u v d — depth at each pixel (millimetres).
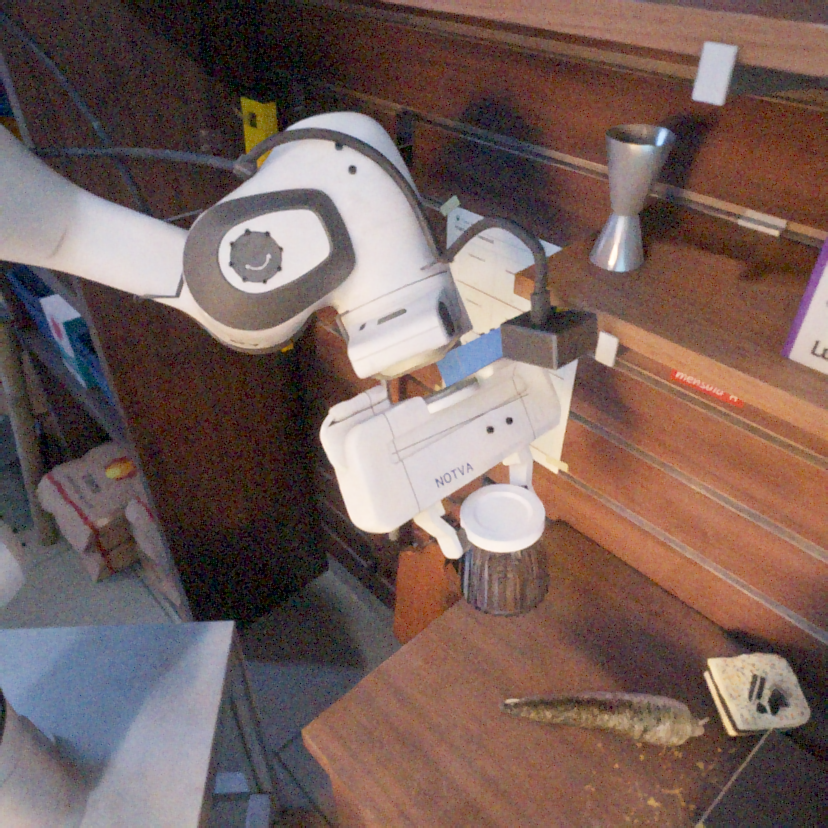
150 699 835
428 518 488
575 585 837
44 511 1707
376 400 481
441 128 780
